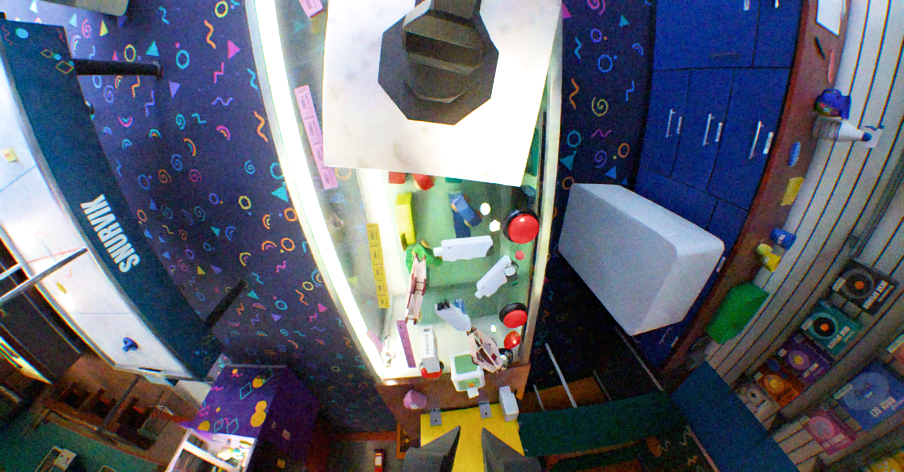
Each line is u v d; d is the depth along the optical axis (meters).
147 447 2.127
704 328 1.093
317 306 1.765
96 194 0.534
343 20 0.317
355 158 0.436
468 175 0.482
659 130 1.183
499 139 0.454
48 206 0.396
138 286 0.707
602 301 1.238
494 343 0.741
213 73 0.915
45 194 0.375
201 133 1.047
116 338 0.767
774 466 0.674
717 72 0.748
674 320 1.011
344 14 0.312
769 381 0.733
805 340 0.625
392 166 0.454
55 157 0.362
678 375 1.573
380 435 3.054
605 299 1.212
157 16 0.673
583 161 1.460
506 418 0.850
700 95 0.870
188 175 1.138
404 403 0.848
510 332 0.737
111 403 2.348
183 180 1.144
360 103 0.390
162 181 1.111
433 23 0.213
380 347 0.718
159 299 0.808
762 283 0.929
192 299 1.588
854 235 0.468
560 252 1.706
